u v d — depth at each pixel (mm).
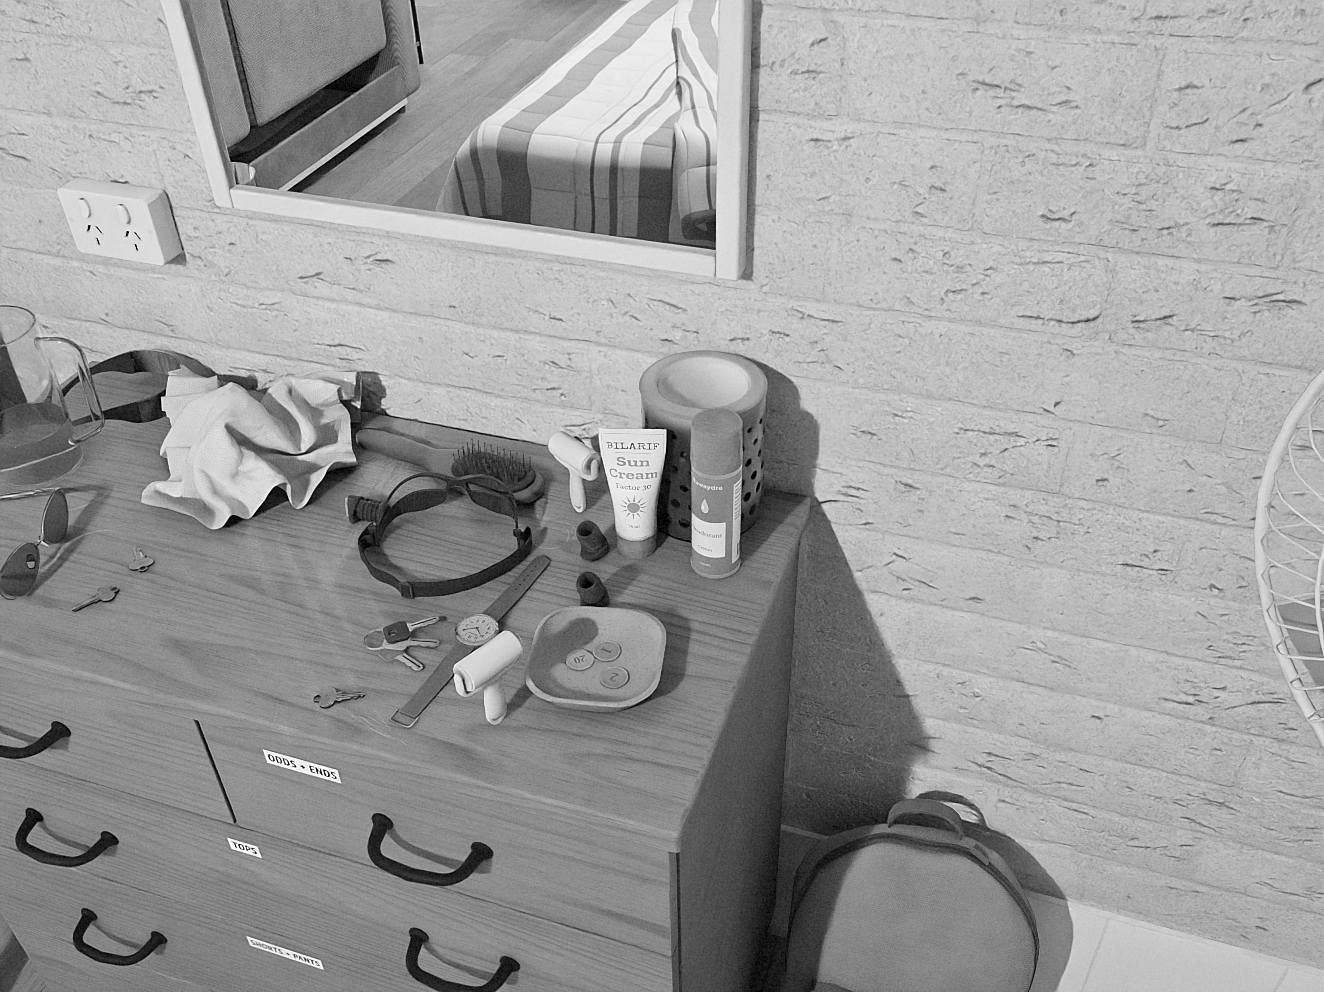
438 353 1294
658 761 959
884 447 1177
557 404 1283
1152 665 1232
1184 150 924
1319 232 928
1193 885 1406
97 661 1060
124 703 1073
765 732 1288
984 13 911
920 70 951
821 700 1423
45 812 1264
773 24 967
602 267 1160
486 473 1229
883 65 958
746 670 1044
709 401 1130
